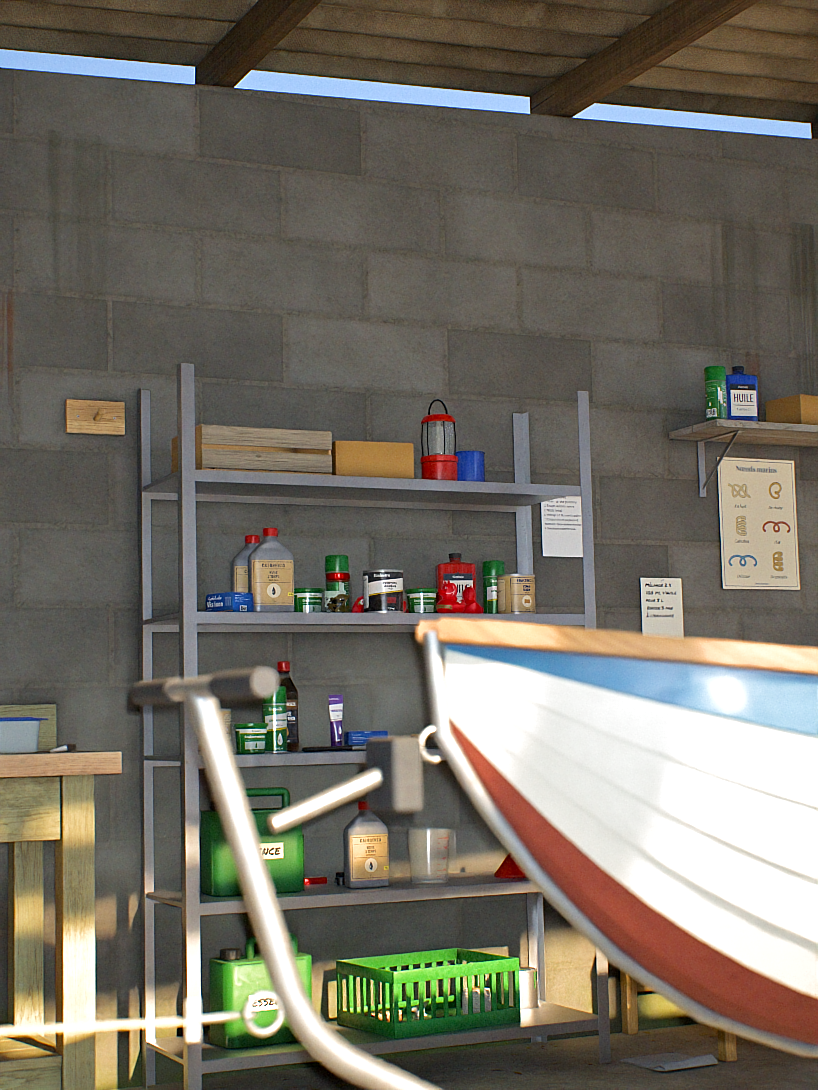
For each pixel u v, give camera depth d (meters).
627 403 5.515
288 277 5.063
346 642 5.023
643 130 5.648
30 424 4.697
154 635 4.783
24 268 4.733
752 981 2.436
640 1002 5.315
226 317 4.968
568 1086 4.516
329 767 4.962
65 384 4.749
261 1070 4.787
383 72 5.439
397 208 5.237
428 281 5.257
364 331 5.149
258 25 4.724
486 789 2.444
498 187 5.395
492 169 5.392
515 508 5.297
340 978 4.820
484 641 2.379
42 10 4.789
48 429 4.716
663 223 5.645
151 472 4.827
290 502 4.986
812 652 2.278
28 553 4.659
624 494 5.476
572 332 5.455
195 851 4.376
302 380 5.048
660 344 5.592
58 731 4.644
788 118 6.132
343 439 5.084
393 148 5.252
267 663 4.914
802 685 2.295
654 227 5.628
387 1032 4.606
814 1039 2.555
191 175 4.967
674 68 5.656
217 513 4.897
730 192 5.772
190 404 4.490
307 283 5.086
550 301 5.433
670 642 2.307
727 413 5.479
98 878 4.650
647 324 5.578
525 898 5.184
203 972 4.745
